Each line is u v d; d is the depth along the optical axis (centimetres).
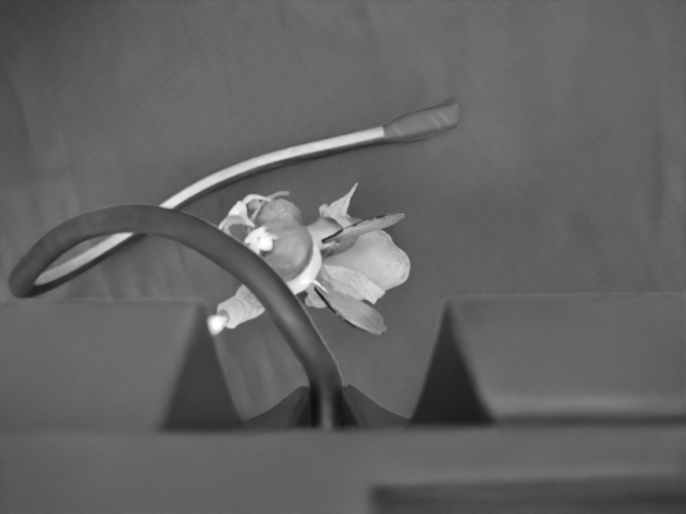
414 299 26.6
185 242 13.8
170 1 27.5
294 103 27.0
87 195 27.8
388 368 26.7
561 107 26.1
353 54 26.8
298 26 27.0
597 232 26.0
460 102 26.4
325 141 26.1
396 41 26.7
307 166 27.0
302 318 13.1
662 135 25.7
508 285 26.3
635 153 25.8
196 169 27.4
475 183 26.4
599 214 26.0
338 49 26.9
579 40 26.0
